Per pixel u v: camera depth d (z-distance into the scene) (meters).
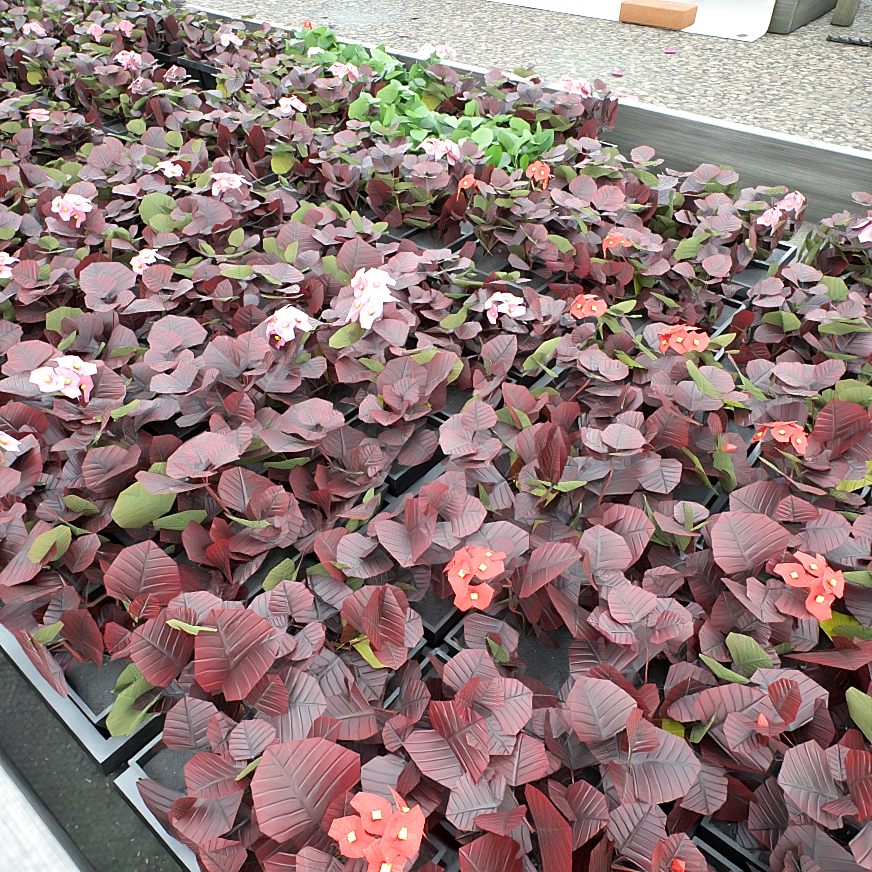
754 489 0.471
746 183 1.065
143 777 0.387
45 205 0.783
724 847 0.368
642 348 0.585
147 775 0.389
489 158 0.931
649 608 0.396
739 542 0.420
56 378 0.497
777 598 0.397
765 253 0.786
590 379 0.591
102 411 0.519
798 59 1.829
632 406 0.549
